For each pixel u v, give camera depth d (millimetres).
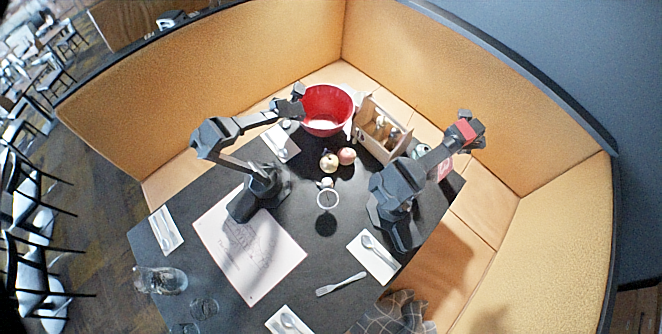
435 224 863
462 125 553
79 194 1247
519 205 1237
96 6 1146
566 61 754
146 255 629
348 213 856
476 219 1202
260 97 1484
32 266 478
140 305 965
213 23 880
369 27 1439
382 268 747
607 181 585
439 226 1162
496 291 799
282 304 641
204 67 994
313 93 1048
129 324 863
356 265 748
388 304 833
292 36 1311
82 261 968
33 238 837
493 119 1164
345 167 968
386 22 1316
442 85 1308
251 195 791
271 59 1318
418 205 904
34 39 1296
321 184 887
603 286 355
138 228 677
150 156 1022
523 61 891
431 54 1233
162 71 818
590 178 694
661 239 564
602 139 681
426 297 945
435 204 914
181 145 1180
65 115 508
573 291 432
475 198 1285
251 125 564
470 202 1264
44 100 1745
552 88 804
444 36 1103
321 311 645
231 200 768
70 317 689
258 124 585
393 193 483
